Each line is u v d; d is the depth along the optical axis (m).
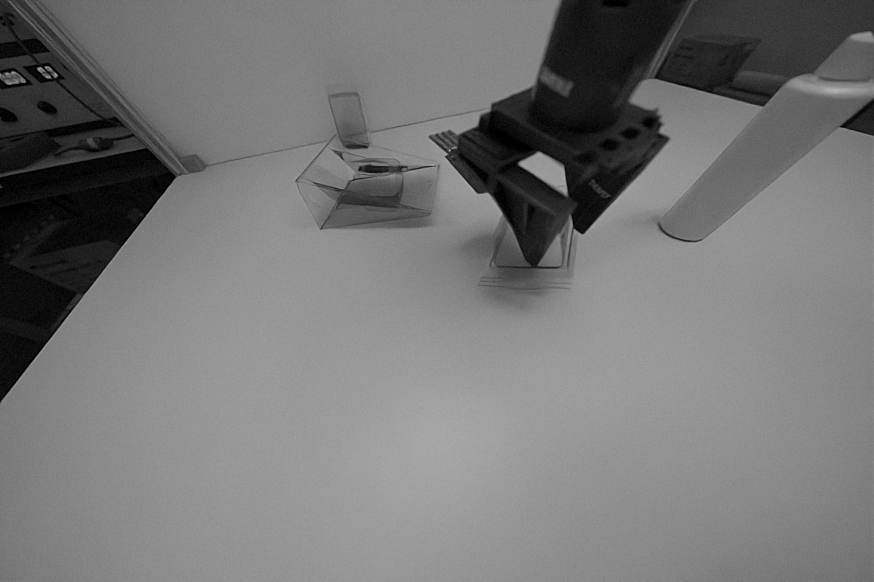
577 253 0.285
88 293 0.316
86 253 1.035
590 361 0.209
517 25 0.496
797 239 0.270
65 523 0.172
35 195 0.667
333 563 0.148
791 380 0.187
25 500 0.182
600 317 0.233
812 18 1.444
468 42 0.496
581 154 0.132
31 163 0.622
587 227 0.221
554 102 0.134
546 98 0.136
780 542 0.138
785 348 0.201
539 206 0.145
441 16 0.456
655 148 0.156
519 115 0.152
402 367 0.220
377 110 0.545
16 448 0.206
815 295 0.228
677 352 0.207
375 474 0.173
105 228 1.071
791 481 0.153
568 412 0.187
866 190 0.308
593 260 0.277
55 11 0.345
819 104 0.173
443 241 0.318
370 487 0.169
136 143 0.650
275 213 0.395
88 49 0.377
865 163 0.342
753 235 0.279
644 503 0.153
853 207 0.292
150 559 0.156
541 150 0.147
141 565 0.155
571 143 0.134
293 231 0.361
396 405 0.200
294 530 0.159
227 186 0.468
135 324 0.277
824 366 0.191
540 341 0.223
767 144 0.199
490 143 0.167
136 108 0.436
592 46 0.109
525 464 0.170
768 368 0.193
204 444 0.195
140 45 0.388
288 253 0.331
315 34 0.430
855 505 0.144
